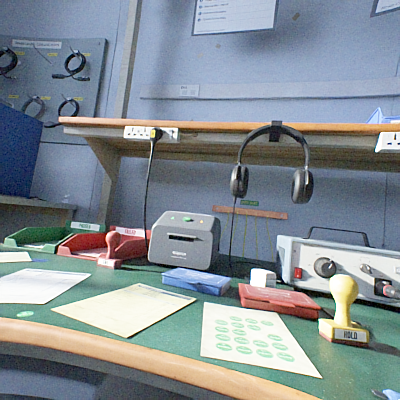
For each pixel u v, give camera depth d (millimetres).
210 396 240
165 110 1122
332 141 623
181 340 247
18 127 960
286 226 944
